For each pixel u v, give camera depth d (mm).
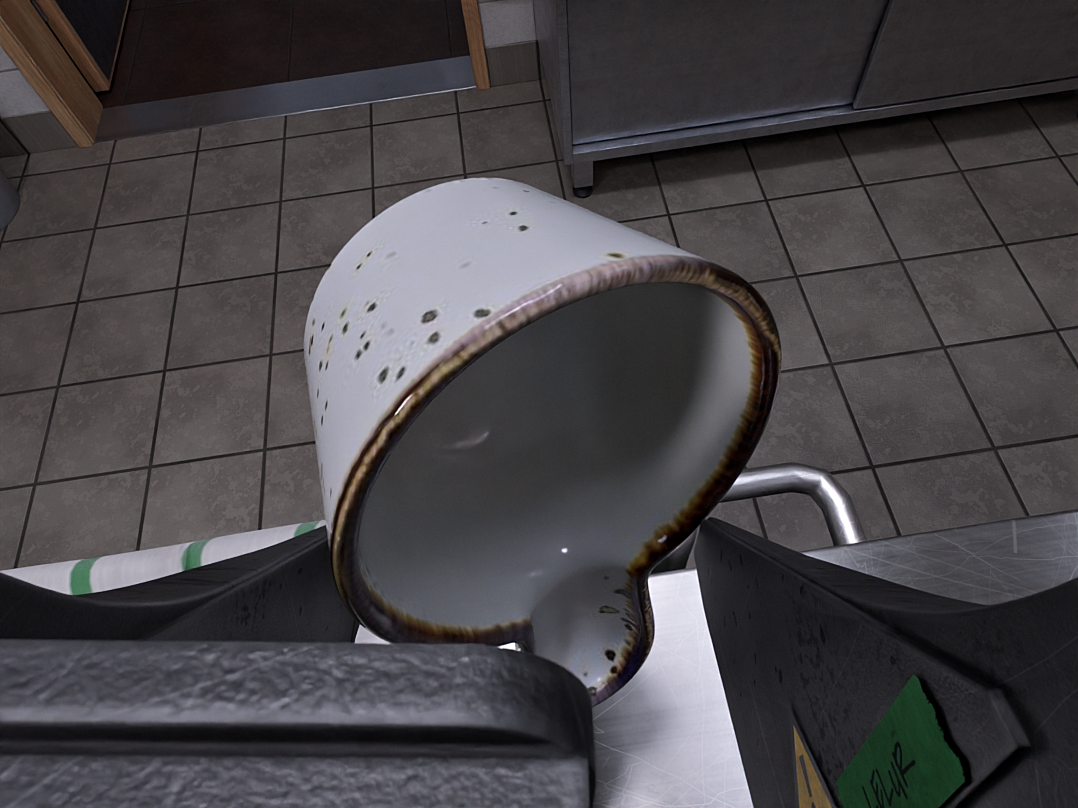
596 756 240
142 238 1552
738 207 1485
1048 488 1151
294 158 1645
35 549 1214
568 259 96
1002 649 58
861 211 1458
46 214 1608
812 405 1251
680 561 348
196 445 1292
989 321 1311
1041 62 1354
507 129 1646
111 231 1569
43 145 1697
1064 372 1250
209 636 80
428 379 89
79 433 1321
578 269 93
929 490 1162
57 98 1599
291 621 104
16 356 1417
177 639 73
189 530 1212
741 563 120
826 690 89
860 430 1222
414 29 1854
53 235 1574
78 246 1553
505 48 1643
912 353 1289
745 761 120
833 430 1225
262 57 1837
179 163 1662
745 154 1558
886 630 74
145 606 69
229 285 1471
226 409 1325
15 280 1516
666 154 1574
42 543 1218
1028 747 56
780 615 103
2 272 1530
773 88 1345
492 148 1619
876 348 1299
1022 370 1258
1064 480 1156
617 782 236
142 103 1773
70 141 1698
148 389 1358
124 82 1823
